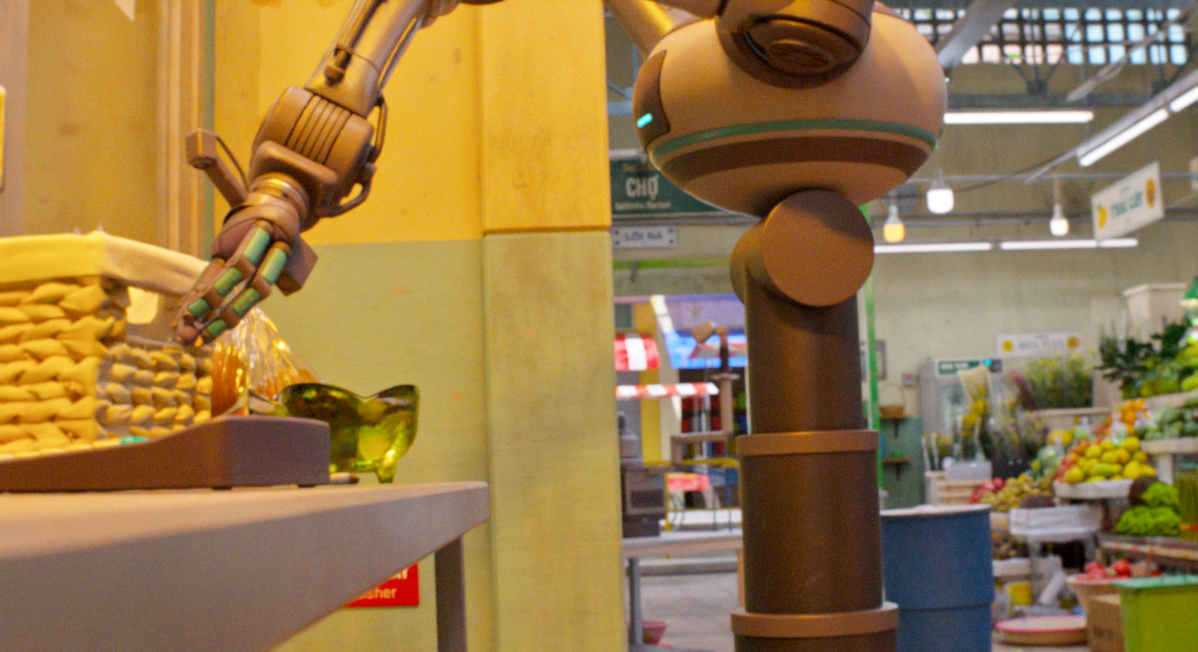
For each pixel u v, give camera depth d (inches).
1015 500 332.82
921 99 47.74
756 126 46.75
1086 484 313.79
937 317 535.33
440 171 99.69
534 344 96.82
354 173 37.69
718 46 47.13
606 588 95.51
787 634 47.23
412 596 96.93
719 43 47.16
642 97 49.54
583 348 96.87
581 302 97.14
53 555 7.47
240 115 99.71
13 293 34.44
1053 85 544.32
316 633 96.73
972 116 449.89
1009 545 322.51
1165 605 206.22
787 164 47.49
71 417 33.85
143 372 36.09
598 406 96.56
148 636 9.18
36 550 7.22
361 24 38.82
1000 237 505.21
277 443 28.49
